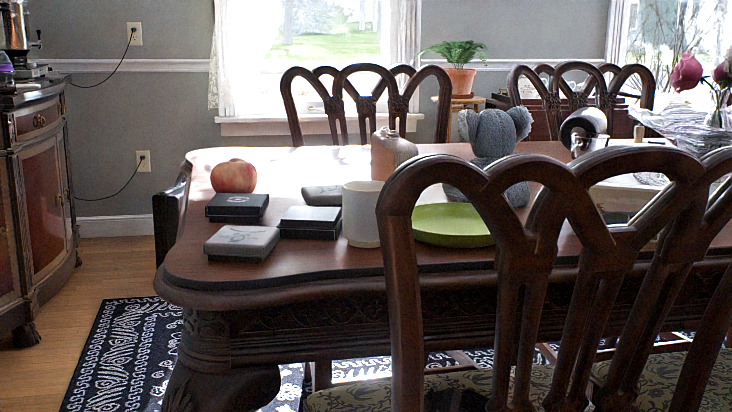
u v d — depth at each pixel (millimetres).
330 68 2155
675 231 815
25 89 2547
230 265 1062
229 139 3847
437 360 2464
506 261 782
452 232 1221
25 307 2494
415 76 2205
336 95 2145
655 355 1495
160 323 2740
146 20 3620
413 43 3899
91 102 3663
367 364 2430
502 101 3800
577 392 916
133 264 3408
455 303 1124
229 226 1154
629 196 1186
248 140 3868
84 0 3541
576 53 4118
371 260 1090
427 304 1118
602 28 4112
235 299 994
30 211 2556
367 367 2409
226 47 3713
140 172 3796
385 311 1106
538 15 4019
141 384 2283
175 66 3692
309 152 1971
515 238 763
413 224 1264
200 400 1036
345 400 1304
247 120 3777
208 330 1043
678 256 828
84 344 2570
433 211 1308
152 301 2952
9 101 2301
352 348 1098
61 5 3526
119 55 3635
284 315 1075
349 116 3880
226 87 3759
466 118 1371
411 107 3982
